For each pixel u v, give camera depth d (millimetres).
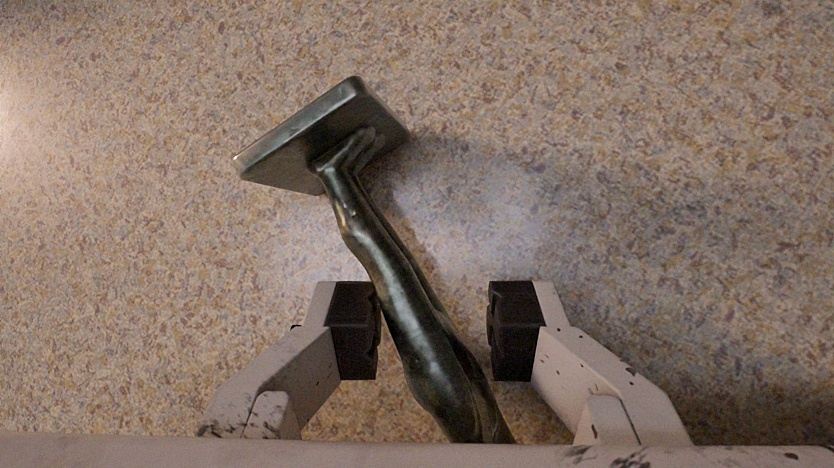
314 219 129
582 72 115
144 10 149
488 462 56
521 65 119
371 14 130
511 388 113
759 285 102
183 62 144
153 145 143
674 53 111
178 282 137
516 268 115
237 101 138
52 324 146
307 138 89
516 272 115
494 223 117
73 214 148
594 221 112
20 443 61
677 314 106
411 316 92
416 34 126
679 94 110
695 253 106
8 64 161
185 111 142
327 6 134
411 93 125
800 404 98
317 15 134
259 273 131
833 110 102
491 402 92
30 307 149
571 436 109
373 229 97
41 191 152
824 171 101
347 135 98
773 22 106
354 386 122
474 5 123
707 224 106
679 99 110
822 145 102
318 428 123
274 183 102
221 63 140
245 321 131
